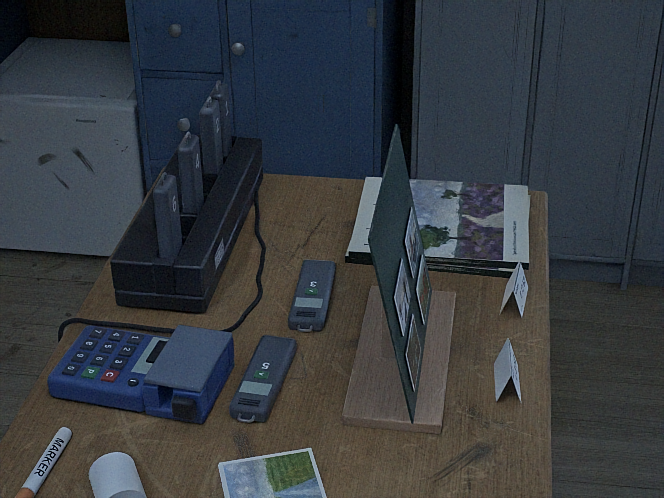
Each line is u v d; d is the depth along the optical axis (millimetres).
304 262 1489
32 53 3261
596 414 2646
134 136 2981
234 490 1151
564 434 2588
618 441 2566
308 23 2731
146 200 1523
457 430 1234
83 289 3114
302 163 2942
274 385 1273
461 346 1362
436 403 1251
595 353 2844
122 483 1102
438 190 1641
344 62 2771
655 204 2929
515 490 1155
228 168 1598
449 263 1492
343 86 2806
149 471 1185
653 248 3000
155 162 3003
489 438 1222
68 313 3018
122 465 1125
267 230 1597
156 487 1165
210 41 2790
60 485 1169
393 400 1257
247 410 1241
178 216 1407
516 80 2805
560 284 3109
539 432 1230
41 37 3427
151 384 1235
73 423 1251
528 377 1310
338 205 1655
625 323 2951
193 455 1205
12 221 3191
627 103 2792
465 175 2970
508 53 2770
